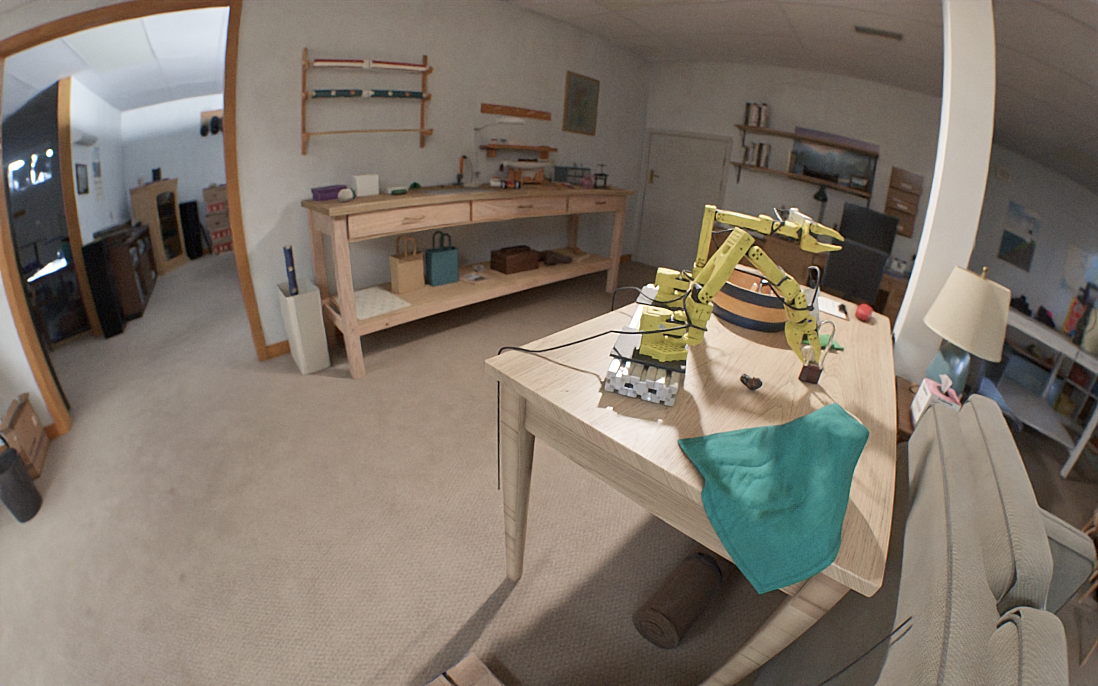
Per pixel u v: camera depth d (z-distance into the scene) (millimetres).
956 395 814
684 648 862
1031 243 1856
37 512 664
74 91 1231
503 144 2620
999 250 2179
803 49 2091
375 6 1659
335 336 2281
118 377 1650
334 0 1482
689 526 546
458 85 2290
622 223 3183
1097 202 1039
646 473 581
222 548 955
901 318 1120
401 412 1764
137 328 2265
